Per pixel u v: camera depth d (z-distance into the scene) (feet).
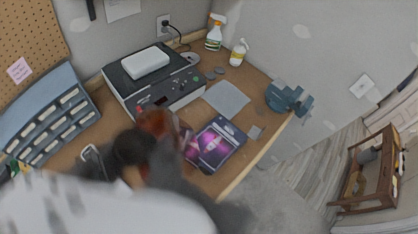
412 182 1.725
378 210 2.468
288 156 3.571
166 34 2.347
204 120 2.013
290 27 1.832
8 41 0.522
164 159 0.316
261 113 2.208
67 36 1.164
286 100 2.070
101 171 0.289
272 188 4.555
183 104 1.998
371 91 1.439
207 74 2.368
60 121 1.281
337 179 4.970
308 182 4.788
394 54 0.904
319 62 1.856
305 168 5.055
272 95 2.199
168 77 1.783
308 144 2.904
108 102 1.923
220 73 2.439
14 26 0.492
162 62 1.767
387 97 5.361
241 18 2.262
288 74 2.372
